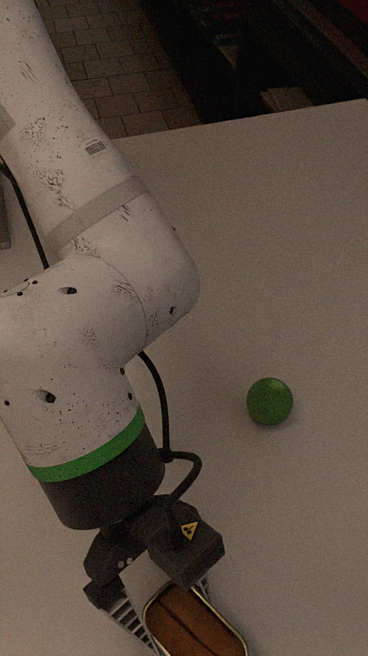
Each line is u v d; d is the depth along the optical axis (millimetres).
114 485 446
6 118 482
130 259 481
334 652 548
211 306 846
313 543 616
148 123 2861
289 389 688
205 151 1116
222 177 1058
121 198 491
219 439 700
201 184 1045
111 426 438
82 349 422
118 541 489
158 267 493
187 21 3013
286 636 558
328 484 660
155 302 484
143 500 461
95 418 430
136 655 549
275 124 1177
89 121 503
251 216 982
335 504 644
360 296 855
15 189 659
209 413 725
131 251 487
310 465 676
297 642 554
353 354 783
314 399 736
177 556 412
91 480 440
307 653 548
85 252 483
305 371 766
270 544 616
